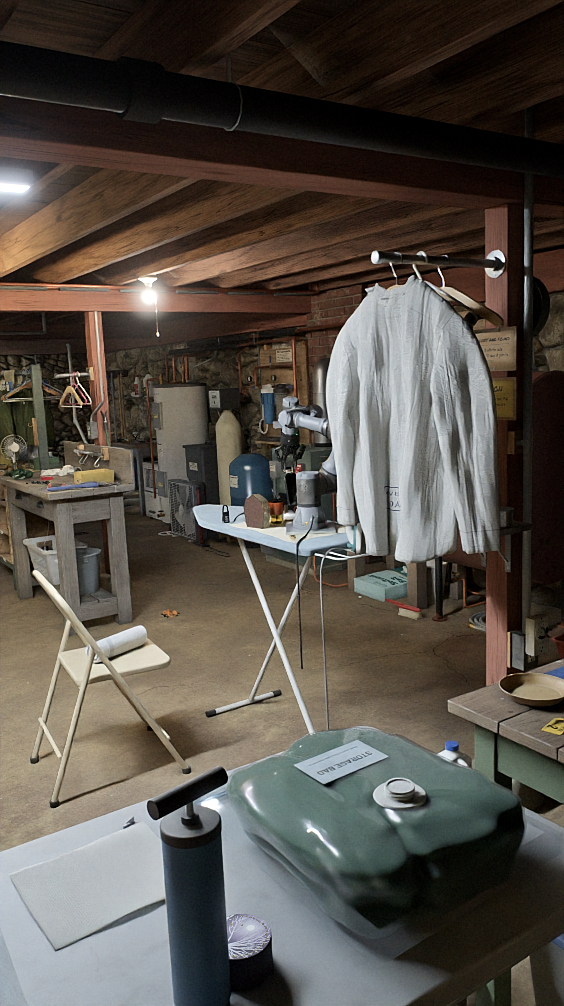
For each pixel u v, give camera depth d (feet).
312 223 10.786
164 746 10.418
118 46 5.992
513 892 3.559
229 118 5.172
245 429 24.410
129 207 9.322
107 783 9.521
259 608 16.413
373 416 7.453
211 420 26.494
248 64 6.748
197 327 25.977
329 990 3.041
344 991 3.033
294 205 11.044
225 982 2.892
